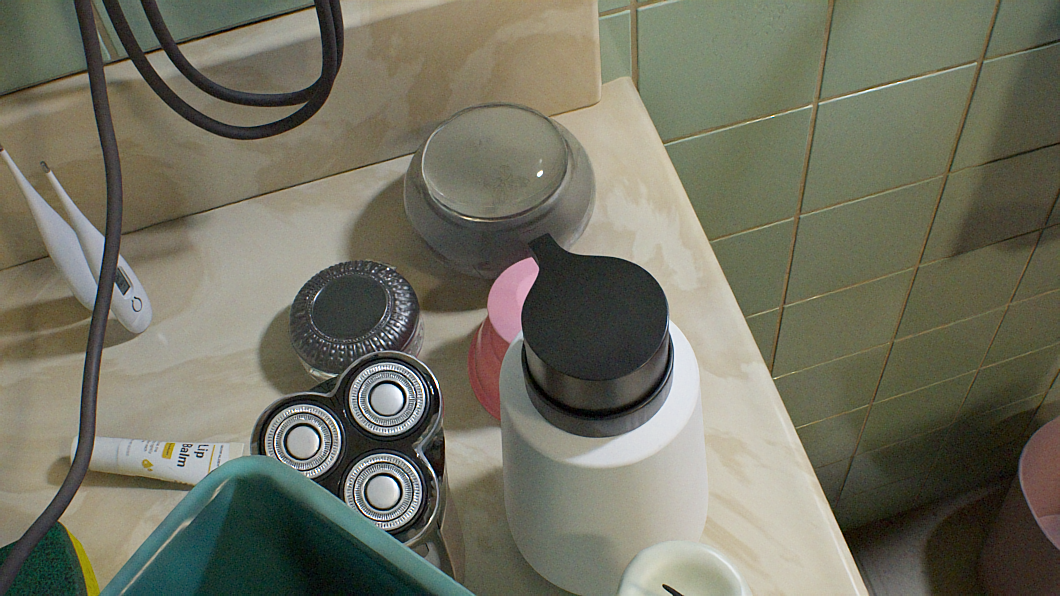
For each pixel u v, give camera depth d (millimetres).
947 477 1307
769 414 515
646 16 597
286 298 569
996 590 1249
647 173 594
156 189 578
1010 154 799
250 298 571
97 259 510
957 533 1342
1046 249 930
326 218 594
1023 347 1076
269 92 549
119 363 555
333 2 483
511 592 481
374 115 581
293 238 589
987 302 976
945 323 984
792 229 797
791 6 620
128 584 198
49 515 399
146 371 552
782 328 906
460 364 542
